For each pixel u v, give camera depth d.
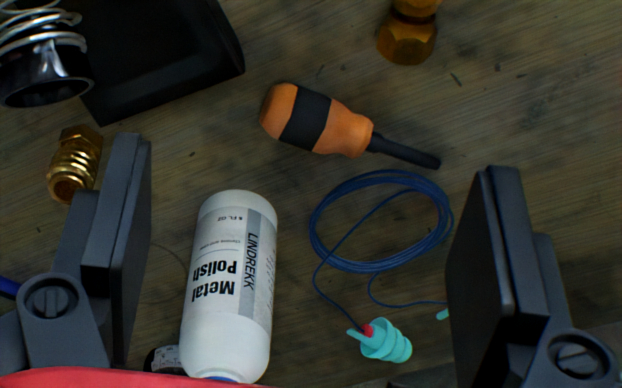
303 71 0.521
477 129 0.530
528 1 0.471
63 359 0.144
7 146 0.595
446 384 0.671
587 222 0.566
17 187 0.619
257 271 0.540
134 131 0.570
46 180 0.554
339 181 0.573
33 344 0.146
